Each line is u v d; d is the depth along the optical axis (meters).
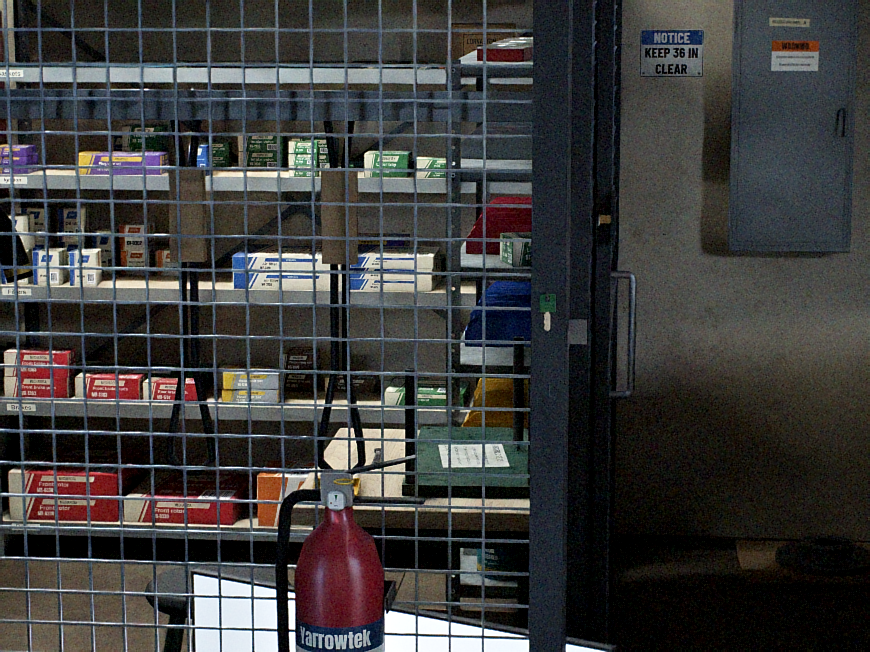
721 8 6.229
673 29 6.254
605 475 4.167
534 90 2.848
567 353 2.996
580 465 4.117
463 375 2.953
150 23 6.422
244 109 2.921
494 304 5.373
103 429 6.676
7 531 6.274
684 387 6.449
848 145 6.131
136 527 6.228
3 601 5.866
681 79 6.280
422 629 3.824
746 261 6.358
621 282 6.411
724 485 6.492
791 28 6.091
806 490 6.467
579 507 4.133
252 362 6.583
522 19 6.298
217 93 2.947
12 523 6.267
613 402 5.203
